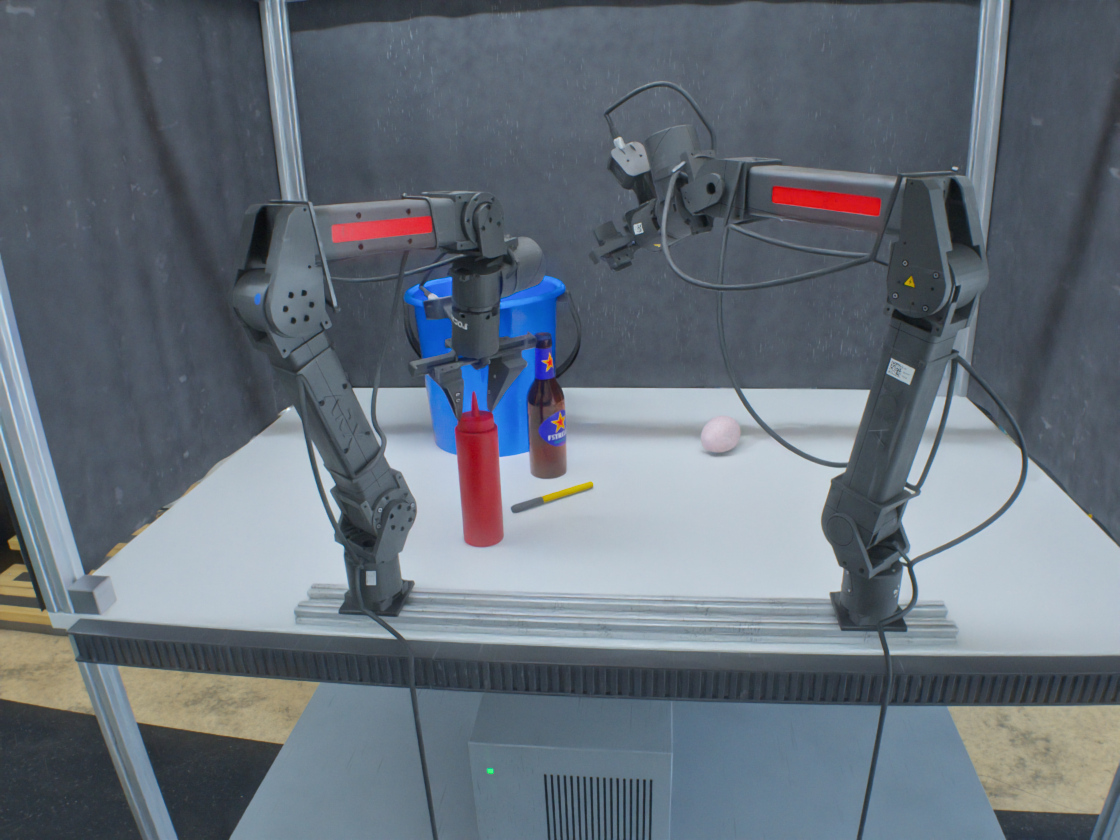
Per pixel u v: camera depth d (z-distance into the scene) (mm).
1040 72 1216
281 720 1971
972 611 892
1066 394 1178
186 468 1273
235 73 1380
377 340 1708
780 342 1616
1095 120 1061
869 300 1568
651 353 1656
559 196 1554
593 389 1679
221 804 1704
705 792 1432
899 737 1534
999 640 839
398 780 1480
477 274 901
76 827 1628
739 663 832
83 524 1023
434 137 1534
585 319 1639
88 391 1037
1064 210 1169
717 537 1078
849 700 825
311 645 882
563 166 1531
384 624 864
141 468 1150
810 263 1554
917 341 710
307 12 1474
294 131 1525
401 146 1554
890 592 822
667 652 855
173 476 1228
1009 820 1585
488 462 1032
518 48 1462
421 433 1475
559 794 1214
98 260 1041
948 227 664
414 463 1346
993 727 1852
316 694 1717
